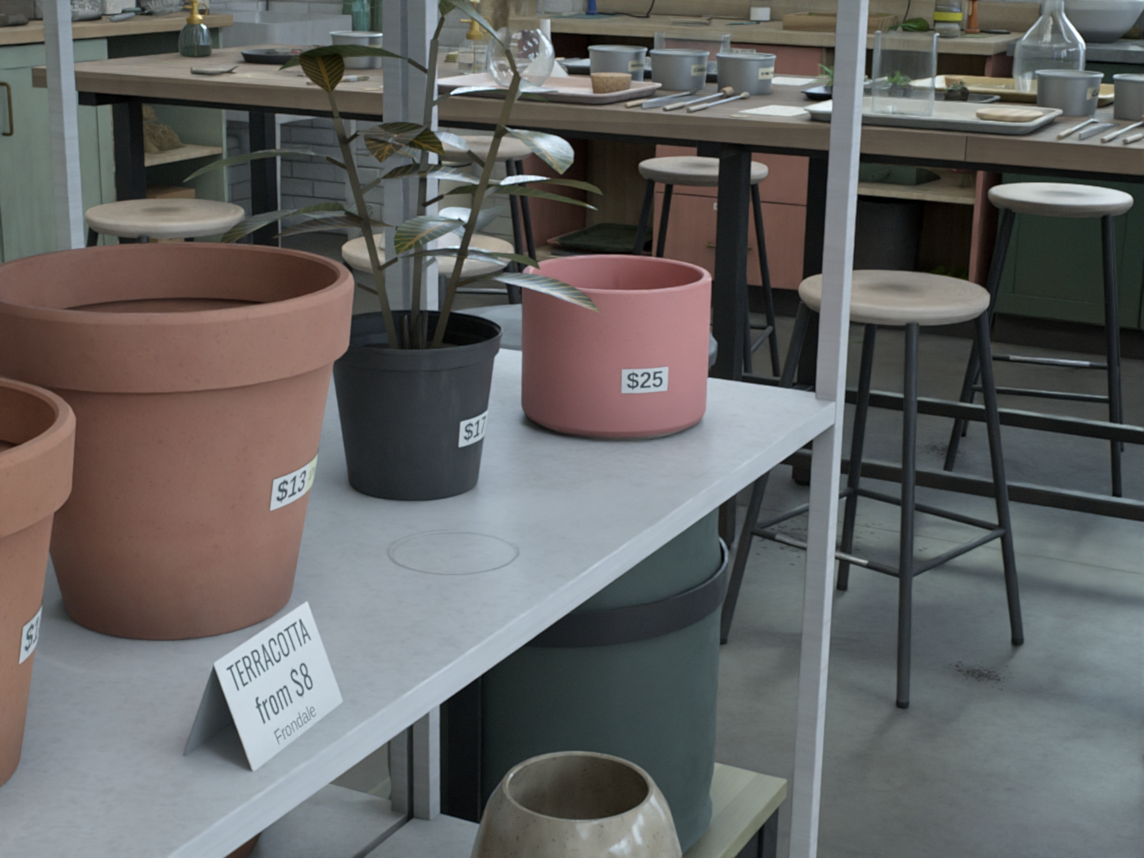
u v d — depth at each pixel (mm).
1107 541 3824
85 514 793
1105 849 2569
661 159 4596
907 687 3003
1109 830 2622
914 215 5682
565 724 1502
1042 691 3085
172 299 904
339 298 803
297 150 999
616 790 1329
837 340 1221
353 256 3306
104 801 672
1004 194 4129
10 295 841
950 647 3261
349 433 1014
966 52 5304
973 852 2555
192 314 749
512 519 986
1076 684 3115
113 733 727
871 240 5703
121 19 5491
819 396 1237
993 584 3569
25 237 5248
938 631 3332
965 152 3115
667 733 1545
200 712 702
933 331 5647
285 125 7147
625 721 1515
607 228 6484
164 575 801
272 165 4652
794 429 1166
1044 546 3787
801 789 1318
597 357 1112
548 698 1495
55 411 676
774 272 5767
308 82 3736
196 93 3829
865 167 5706
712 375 3623
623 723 1515
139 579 802
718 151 3384
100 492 785
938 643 3278
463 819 1533
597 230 6438
